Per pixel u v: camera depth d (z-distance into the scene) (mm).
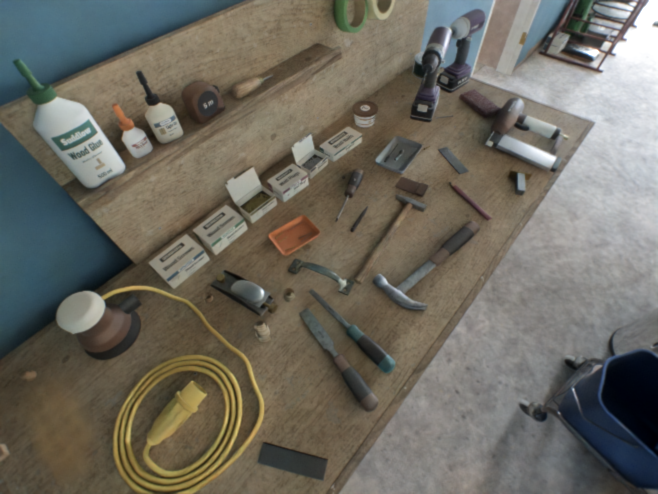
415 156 1053
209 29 687
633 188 2106
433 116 1188
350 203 964
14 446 635
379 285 788
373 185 1002
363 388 647
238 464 608
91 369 716
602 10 3625
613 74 2875
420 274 799
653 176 2161
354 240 888
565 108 2613
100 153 590
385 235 875
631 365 1211
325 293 801
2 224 657
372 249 870
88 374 710
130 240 811
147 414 661
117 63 595
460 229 868
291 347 729
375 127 1163
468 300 777
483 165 1036
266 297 750
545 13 2747
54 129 521
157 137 680
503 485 1263
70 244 783
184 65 688
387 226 911
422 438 1363
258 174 1034
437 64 962
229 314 779
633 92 2711
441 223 911
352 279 821
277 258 864
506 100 1230
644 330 1359
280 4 780
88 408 671
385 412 649
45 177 672
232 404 658
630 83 2788
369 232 902
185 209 890
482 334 1603
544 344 1564
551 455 1312
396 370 693
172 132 682
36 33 550
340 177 1027
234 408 655
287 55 875
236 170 955
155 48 629
